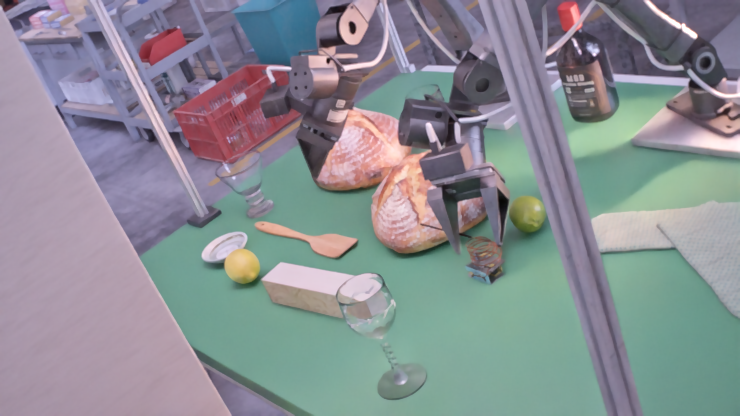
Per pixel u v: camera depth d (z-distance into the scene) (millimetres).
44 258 974
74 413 1023
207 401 1138
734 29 3177
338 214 1726
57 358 1000
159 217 4272
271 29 4636
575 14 1582
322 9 6515
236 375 1404
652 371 1063
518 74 542
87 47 5142
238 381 1416
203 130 4774
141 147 5308
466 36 1760
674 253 1241
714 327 1084
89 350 1024
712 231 1224
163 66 4746
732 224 1220
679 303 1148
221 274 1692
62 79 6121
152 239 4080
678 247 1231
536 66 545
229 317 1545
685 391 1014
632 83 1745
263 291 1579
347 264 1552
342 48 5503
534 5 1316
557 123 563
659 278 1207
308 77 1452
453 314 1316
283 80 4642
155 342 1078
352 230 1651
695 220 1261
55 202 973
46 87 6512
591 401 1060
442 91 2065
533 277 1320
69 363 1011
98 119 6237
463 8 1740
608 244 1306
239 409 2729
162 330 1082
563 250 610
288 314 1483
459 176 1343
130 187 4784
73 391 1019
